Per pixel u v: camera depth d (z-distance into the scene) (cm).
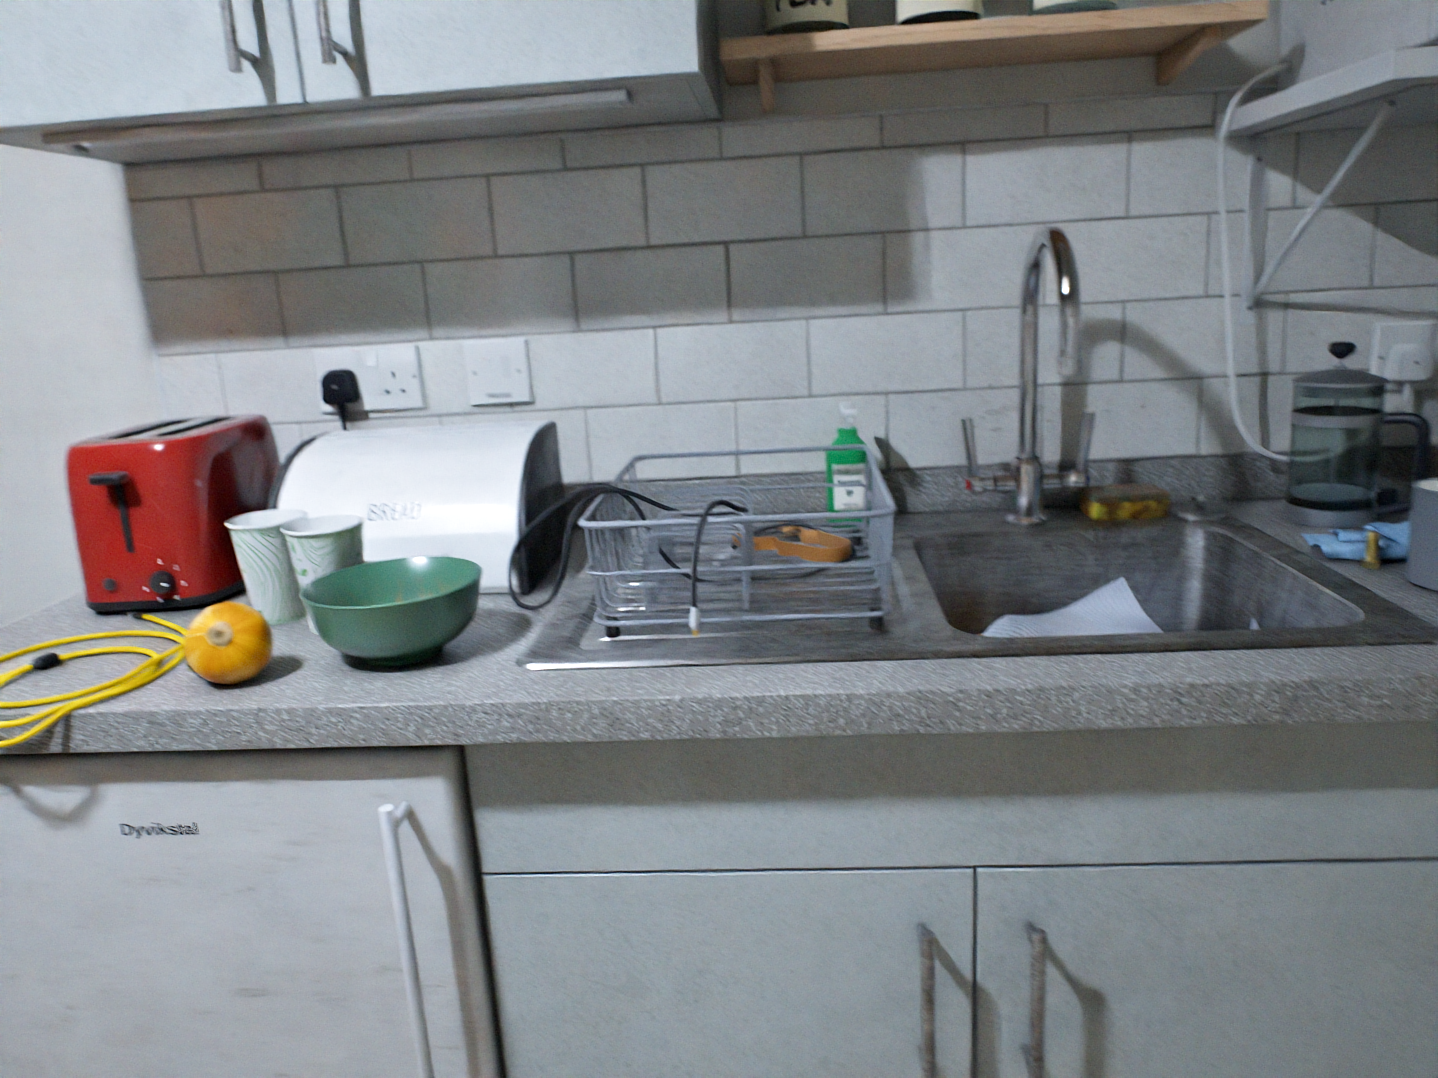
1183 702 80.0
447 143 132.4
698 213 132.4
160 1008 96.1
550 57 100.0
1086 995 91.3
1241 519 126.4
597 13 98.8
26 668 95.9
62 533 150.1
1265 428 134.0
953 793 87.5
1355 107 102.3
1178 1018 91.2
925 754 86.8
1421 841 85.7
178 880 92.5
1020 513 129.0
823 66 120.4
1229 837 86.7
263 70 102.1
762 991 93.4
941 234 131.0
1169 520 127.0
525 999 95.4
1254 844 86.7
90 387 144.5
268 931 93.2
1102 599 126.6
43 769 90.8
